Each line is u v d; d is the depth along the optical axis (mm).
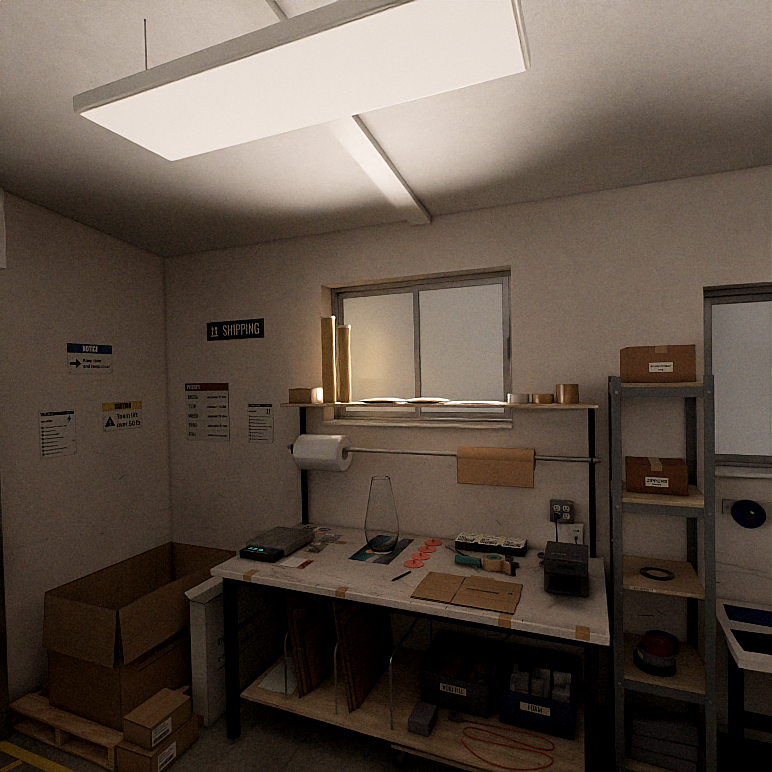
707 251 2300
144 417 3456
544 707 2162
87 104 1354
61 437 2910
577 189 2462
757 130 1956
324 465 2857
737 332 2411
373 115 1926
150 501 3496
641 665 2148
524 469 2455
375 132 2036
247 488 3382
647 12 1427
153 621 2537
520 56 1172
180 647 2725
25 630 2715
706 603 1988
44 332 2827
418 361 3017
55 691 2570
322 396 3022
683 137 2014
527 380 2634
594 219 2484
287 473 3250
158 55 1643
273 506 3301
